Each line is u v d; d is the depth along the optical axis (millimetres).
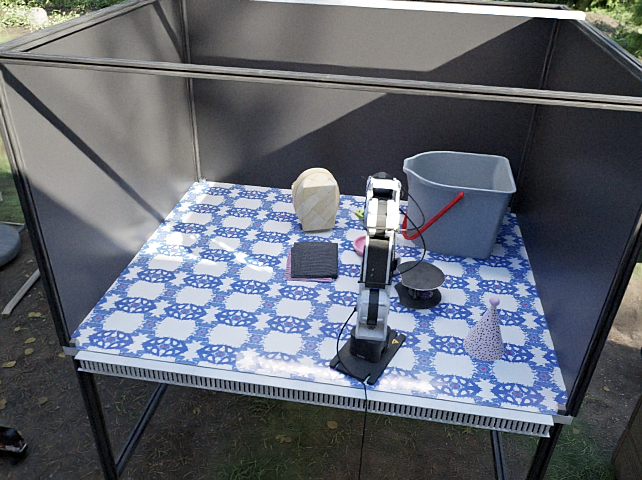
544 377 1435
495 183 2023
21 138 1228
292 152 2214
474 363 1470
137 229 1843
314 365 1446
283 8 1941
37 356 2539
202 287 1715
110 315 1590
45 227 1348
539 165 1894
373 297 1394
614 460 2121
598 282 1265
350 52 1982
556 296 1557
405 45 1942
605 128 1325
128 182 1745
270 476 2051
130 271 1775
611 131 1285
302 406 2337
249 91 2113
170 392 2382
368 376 1419
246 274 1781
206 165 2303
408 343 1528
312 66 2028
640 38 8097
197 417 2271
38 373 2452
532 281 1797
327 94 2073
